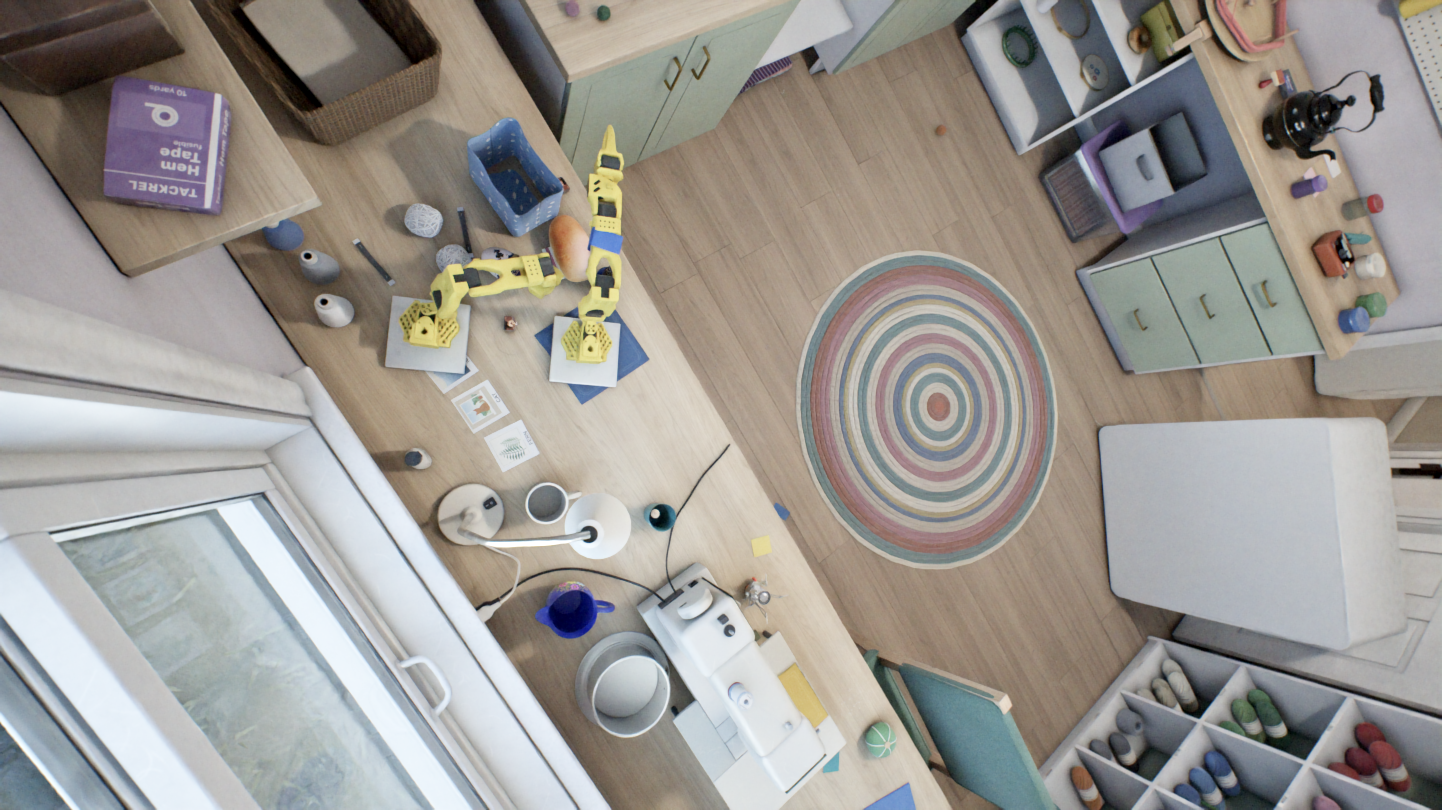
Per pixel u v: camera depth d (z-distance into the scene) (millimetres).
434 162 1256
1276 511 2244
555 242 1285
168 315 664
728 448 1438
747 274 2323
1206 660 2705
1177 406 3144
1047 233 2908
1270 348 2385
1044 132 2801
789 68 2454
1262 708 2428
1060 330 2888
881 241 2558
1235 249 2291
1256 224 2219
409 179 1236
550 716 1252
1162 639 2879
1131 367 2982
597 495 984
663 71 1516
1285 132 2047
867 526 2419
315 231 1170
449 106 1275
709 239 2277
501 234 1292
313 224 1169
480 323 1263
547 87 1444
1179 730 2556
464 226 1260
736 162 2343
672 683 1347
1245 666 2548
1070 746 2634
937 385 2597
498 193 1173
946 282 2662
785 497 2306
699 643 1085
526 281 1081
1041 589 2722
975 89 2815
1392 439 3715
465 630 1000
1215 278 2399
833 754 1391
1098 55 2599
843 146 2527
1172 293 2562
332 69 1177
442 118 1268
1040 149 2935
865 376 2474
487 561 1232
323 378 1155
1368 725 2172
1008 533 2673
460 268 1017
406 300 1202
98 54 587
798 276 2402
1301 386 3545
